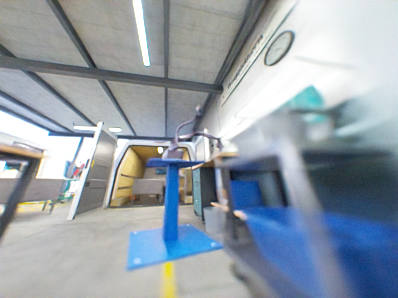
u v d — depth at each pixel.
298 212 0.727
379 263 0.331
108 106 3.152
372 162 0.597
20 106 2.947
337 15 0.144
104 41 1.720
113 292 0.554
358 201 0.634
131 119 3.799
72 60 1.976
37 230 1.332
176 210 1.128
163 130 4.614
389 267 0.333
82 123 4.015
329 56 0.786
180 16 1.473
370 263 0.327
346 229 0.526
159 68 2.133
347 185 0.674
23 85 2.455
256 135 0.637
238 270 0.625
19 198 0.835
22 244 1.019
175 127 4.387
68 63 2.024
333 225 0.569
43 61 1.880
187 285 0.587
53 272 0.687
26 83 2.408
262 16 1.418
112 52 1.864
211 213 1.232
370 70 0.117
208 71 2.209
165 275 0.652
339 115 0.551
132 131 4.428
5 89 2.551
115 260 0.787
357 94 0.660
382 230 0.441
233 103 1.952
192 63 2.052
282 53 1.081
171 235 1.042
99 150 2.227
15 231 1.312
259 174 1.319
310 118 0.738
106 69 2.138
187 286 0.581
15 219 1.780
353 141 0.662
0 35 1.635
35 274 0.673
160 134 4.983
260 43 1.404
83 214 1.894
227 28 1.594
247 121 1.574
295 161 0.347
